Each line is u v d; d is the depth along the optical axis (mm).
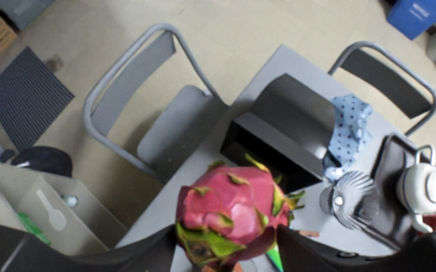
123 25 1551
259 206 132
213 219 110
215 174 145
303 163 342
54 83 1381
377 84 706
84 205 1066
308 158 352
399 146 531
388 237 453
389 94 698
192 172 505
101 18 1577
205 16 1585
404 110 688
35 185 790
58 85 1376
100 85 519
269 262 444
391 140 534
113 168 1222
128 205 1160
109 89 567
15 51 1484
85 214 1051
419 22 1436
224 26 1557
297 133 374
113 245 1009
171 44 692
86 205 1067
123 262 67
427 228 376
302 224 472
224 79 1416
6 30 1408
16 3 1355
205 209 114
